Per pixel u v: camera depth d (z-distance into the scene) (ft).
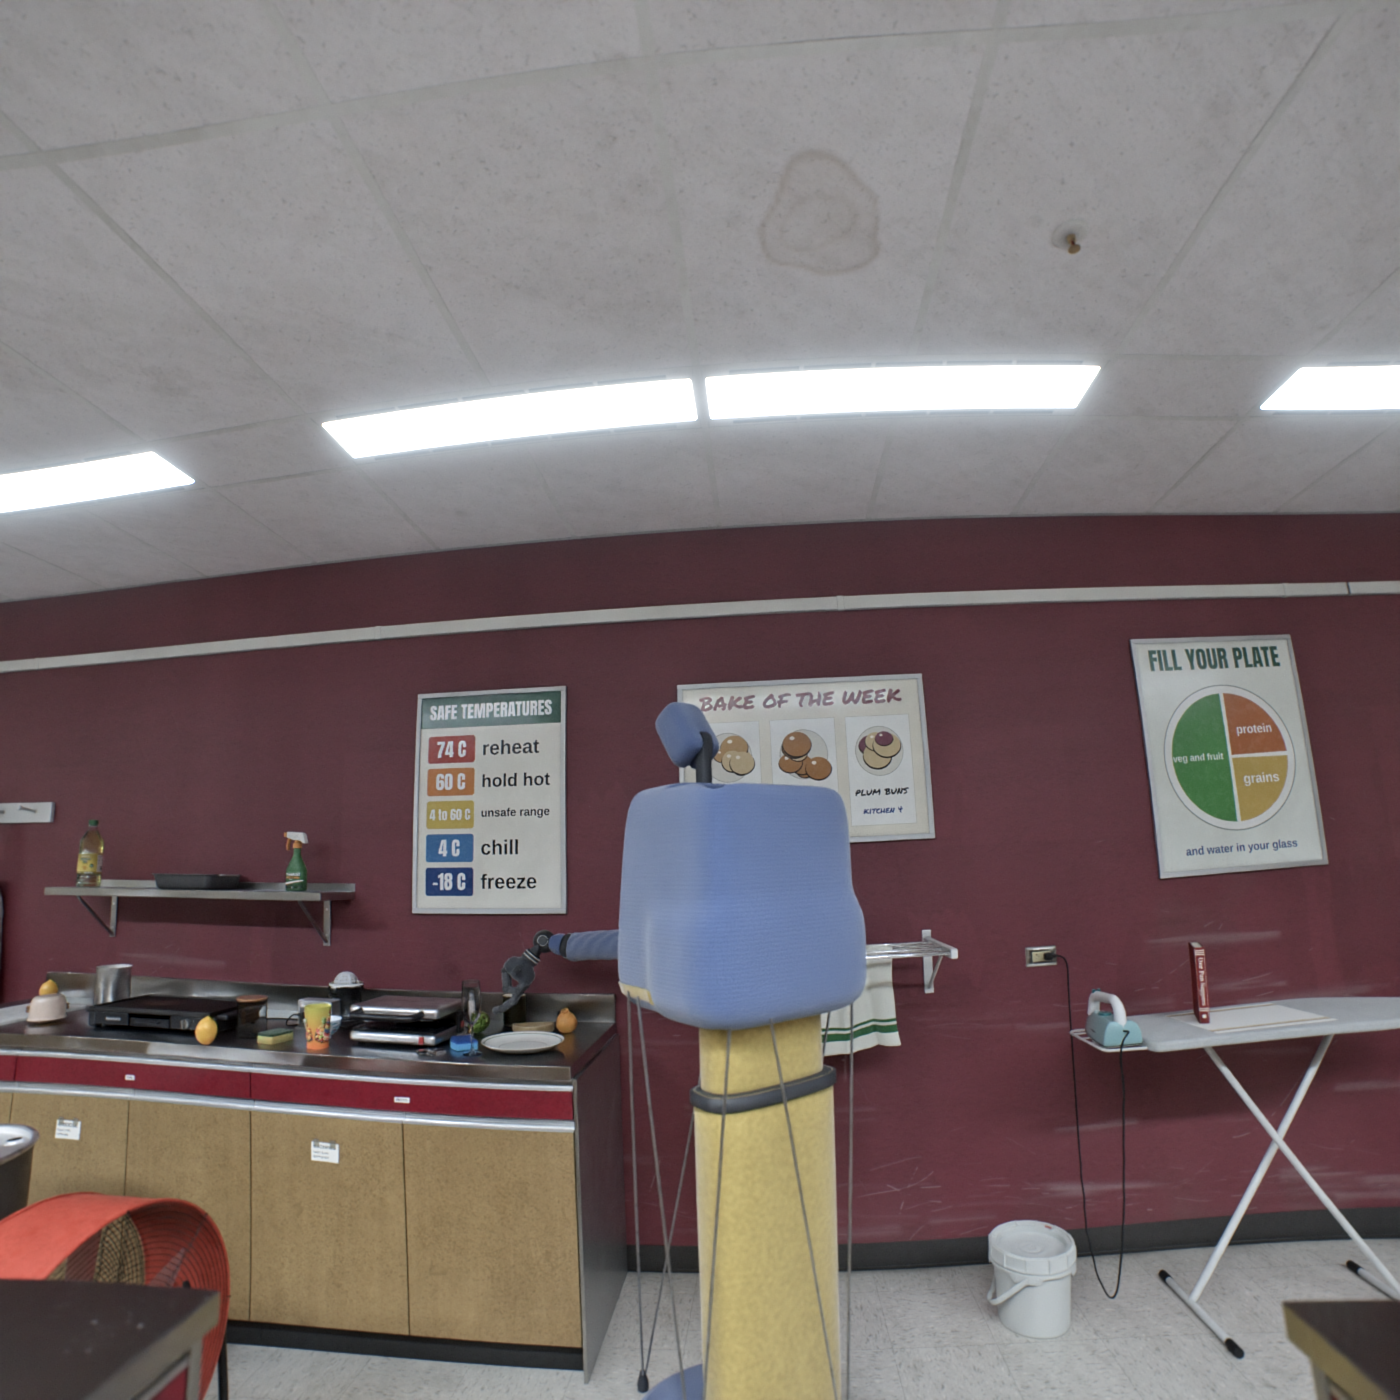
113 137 3.715
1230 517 8.965
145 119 3.633
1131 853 8.276
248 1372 5.873
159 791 9.388
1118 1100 7.744
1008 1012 8.054
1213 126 3.865
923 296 5.381
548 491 8.308
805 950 4.634
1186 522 8.998
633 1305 7.072
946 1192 7.712
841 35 3.424
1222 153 4.029
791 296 5.404
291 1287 6.149
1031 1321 6.145
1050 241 4.777
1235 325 5.518
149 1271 5.053
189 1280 5.026
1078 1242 7.457
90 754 9.593
